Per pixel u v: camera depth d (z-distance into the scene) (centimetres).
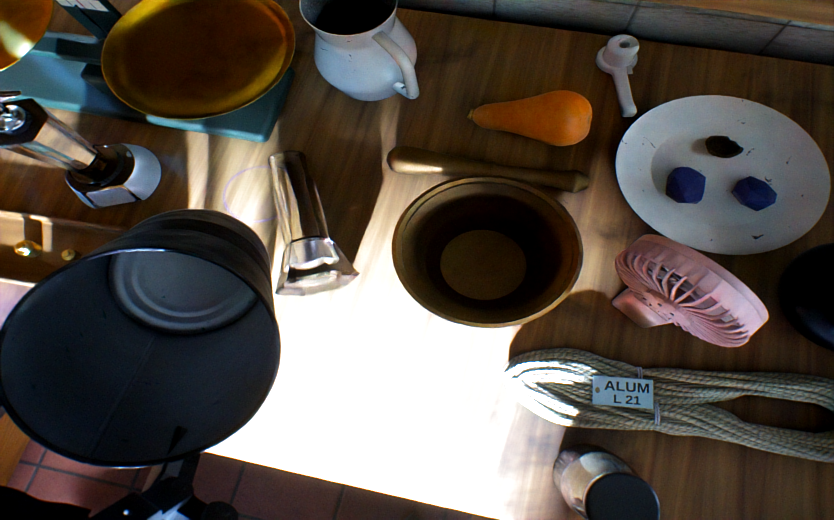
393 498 136.1
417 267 58.5
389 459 62.5
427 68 79.0
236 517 25.2
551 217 58.8
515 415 63.4
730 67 76.5
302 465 62.8
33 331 29.8
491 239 67.6
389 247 70.6
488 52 79.3
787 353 64.0
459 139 75.0
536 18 83.0
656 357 64.7
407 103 77.3
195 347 42.7
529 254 66.0
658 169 71.6
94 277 41.1
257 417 64.7
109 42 66.2
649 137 72.3
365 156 74.9
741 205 69.5
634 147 71.6
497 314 55.8
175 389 35.1
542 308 54.4
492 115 72.5
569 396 62.0
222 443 64.0
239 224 44.8
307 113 77.5
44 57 80.3
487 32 80.4
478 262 66.8
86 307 39.0
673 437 61.8
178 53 67.8
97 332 38.8
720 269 47.4
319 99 78.2
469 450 62.4
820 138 72.5
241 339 40.5
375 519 134.8
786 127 71.2
